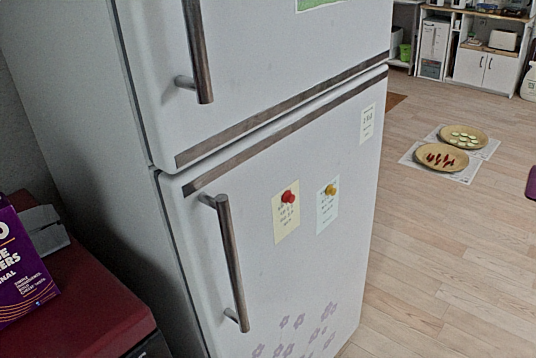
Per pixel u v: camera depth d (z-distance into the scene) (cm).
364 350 158.3
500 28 381.7
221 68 56.2
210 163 61.8
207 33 52.0
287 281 95.7
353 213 113.5
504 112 346.9
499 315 166.1
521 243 203.3
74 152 82.8
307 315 113.7
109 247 101.0
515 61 351.9
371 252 207.0
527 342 152.8
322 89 78.5
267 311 93.1
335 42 76.6
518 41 375.7
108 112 60.3
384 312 173.9
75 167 87.7
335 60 78.9
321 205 95.7
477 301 174.0
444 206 235.6
